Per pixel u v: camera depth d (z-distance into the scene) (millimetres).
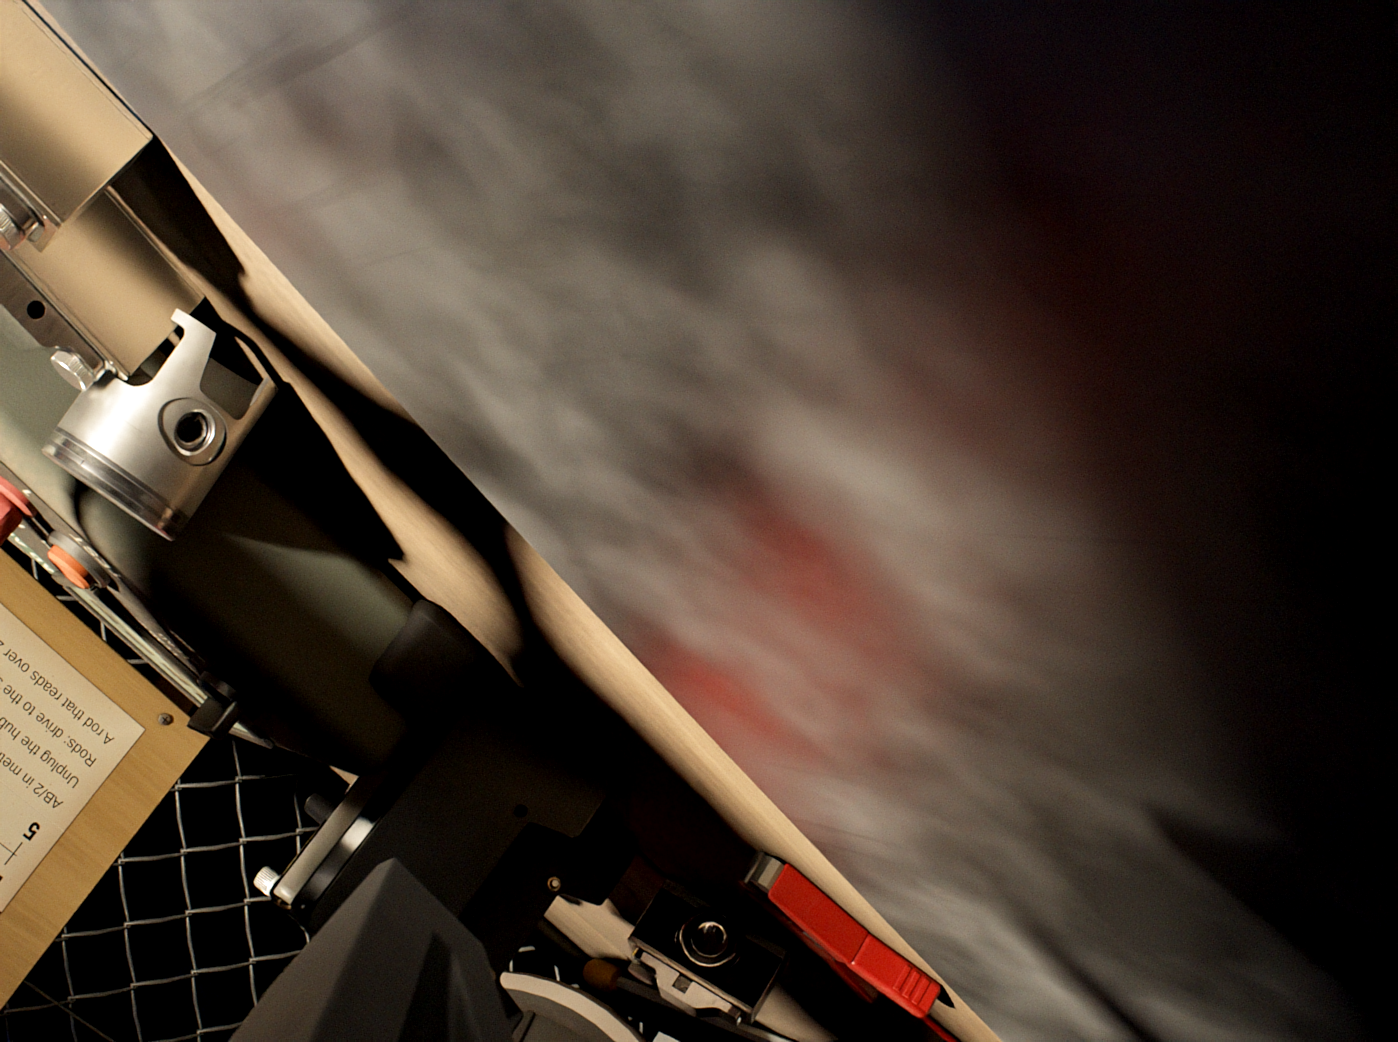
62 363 317
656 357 167
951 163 116
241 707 400
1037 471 143
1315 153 95
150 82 184
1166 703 164
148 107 191
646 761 432
